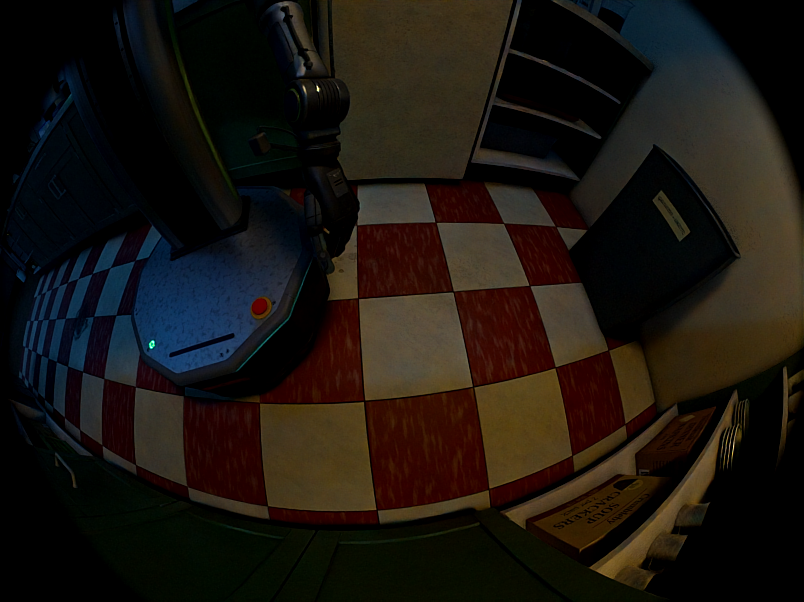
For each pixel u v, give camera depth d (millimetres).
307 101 216
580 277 840
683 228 355
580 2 335
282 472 474
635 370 663
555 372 656
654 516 125
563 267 859
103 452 295
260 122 609
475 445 551
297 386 589
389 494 478
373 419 570
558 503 366
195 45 269
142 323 362
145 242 770
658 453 321
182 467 408
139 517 126
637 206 513
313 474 484
